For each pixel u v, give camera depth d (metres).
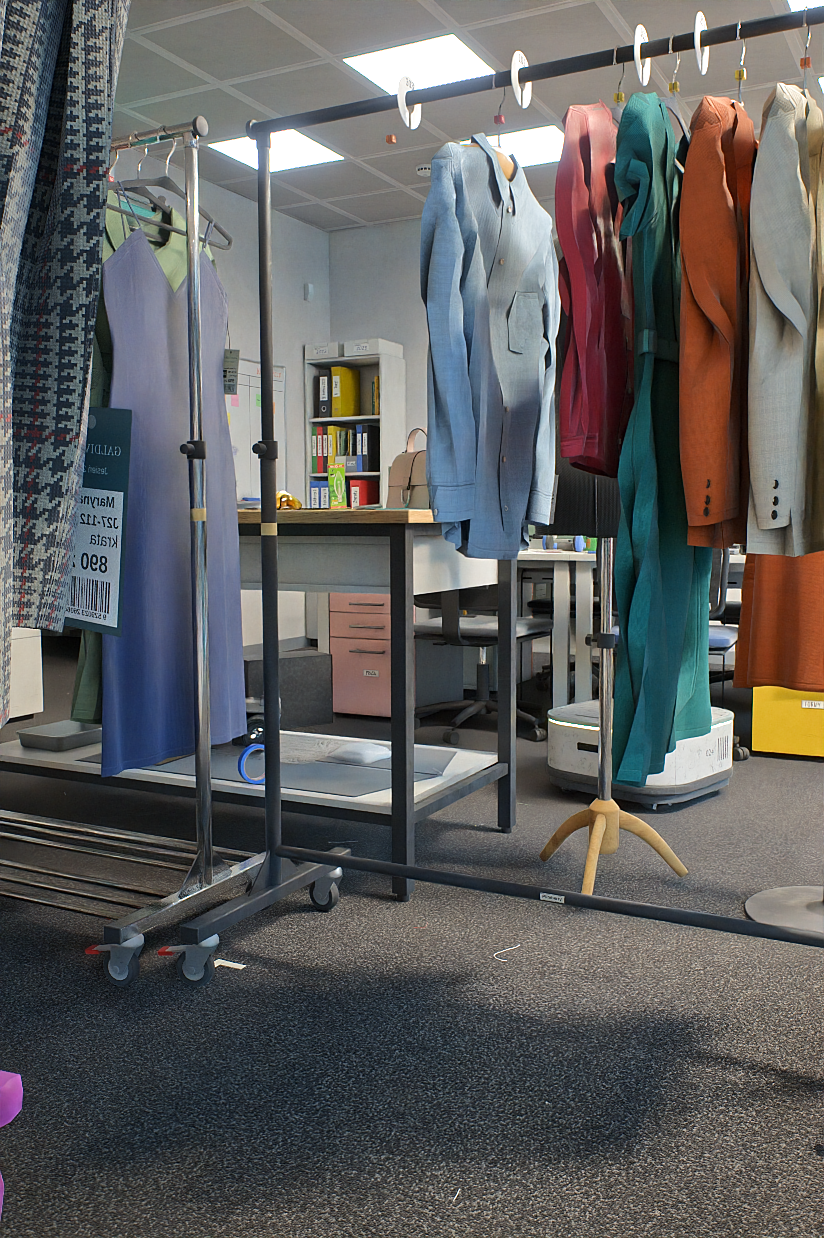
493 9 4.310
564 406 1.661
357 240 7.571
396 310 7.473
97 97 0.424
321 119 2.068
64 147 0.421
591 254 1.654
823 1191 1.441
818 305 1.717
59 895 2.588
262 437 2.181
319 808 2.624
